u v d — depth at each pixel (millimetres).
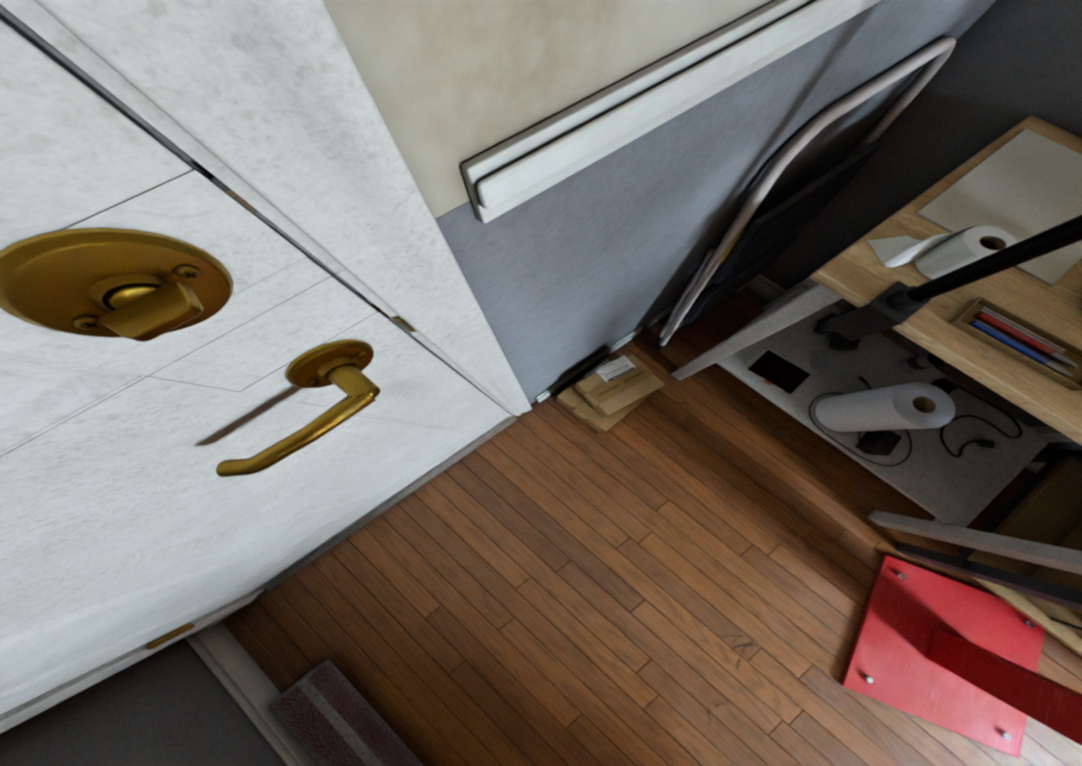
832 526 1106
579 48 179
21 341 141
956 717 958
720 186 490
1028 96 587
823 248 1034
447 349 373
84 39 87
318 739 886
